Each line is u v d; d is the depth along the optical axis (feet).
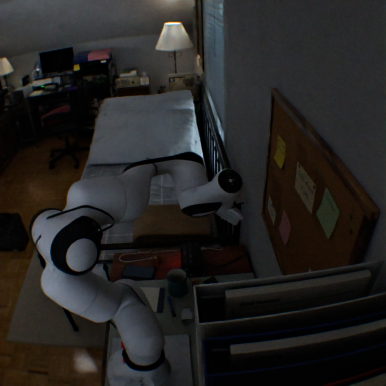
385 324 1.208
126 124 8.694
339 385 1.032
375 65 1.429
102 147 8.583
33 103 13.515
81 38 14.518
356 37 1.551
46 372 5.798
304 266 2.652
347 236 1.869
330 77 1.985
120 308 2.807
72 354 6.229
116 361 3.372
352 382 1.040
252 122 4.443
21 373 5.684
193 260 4.853
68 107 12.214
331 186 2.066
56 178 12.014
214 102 8.813
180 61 15.978
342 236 1.938
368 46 1.452
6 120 11.124
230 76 5.835
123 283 2.926
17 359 5.965
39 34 13.356
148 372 3.205
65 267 2.007
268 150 3.521
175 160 2.985
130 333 2.616
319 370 1.150
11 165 13.115
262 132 3.954
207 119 8.898
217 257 5.166
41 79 13.432
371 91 1.521
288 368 1.101
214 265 4.976
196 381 3.440
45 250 2.100
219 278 4.730
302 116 2.553
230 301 1.430
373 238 1.640
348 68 1.724
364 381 1.006
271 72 3.307
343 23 1.655
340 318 1.377
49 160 13.236
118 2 12.089
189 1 12.548
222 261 5.092
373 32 1.366
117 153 8.557
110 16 13.056
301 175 2.612
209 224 5.988
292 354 1.230
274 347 1.194
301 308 1.523
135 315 2.726
